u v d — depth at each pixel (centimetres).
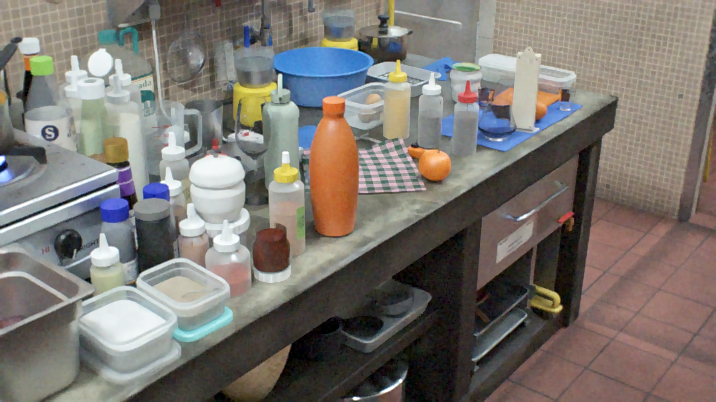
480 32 392.3
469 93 212.4
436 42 403.1
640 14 344.6
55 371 128.9
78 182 150.8
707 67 335.0
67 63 211.2
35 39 183.1
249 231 179.9
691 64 338.6
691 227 356.1
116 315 141.6
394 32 288.8
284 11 266.8
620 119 364.2
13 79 201.0
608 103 255.6
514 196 234.4
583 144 248.0
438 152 201.6
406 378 220.7
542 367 269.0
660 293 309.2
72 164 158.0
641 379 264.0
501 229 232.9
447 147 222.9
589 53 363.2
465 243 212.9
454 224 199.0
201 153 216.1
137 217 151.8
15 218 142.2
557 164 237.0
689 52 337.6
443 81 273.2
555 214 260.1
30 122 171.0
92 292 127.5
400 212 188.6
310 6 266.6
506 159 216.0
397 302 224.8
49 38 205.6
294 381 196.6
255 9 256.8
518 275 290.9
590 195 272.0
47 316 123.8
